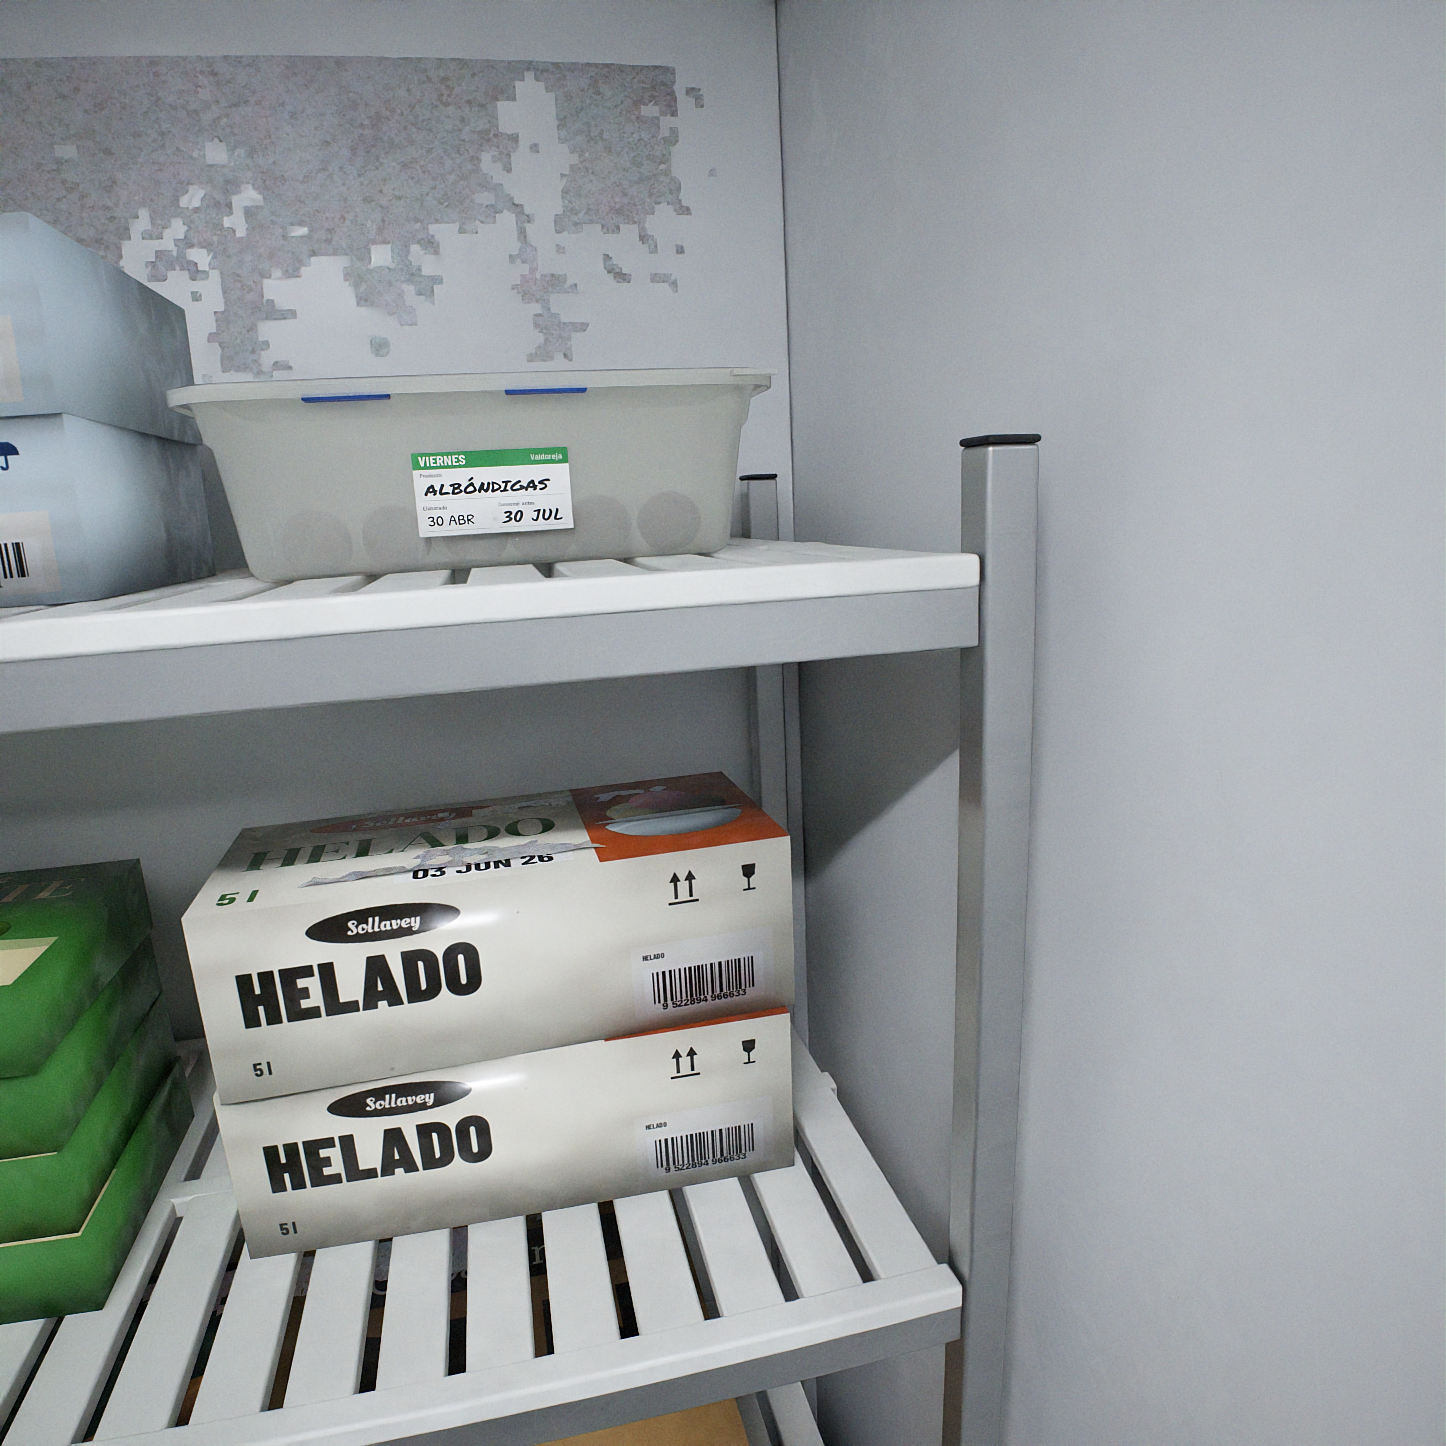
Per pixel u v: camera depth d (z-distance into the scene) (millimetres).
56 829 791
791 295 832
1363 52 279
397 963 552
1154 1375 456
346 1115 569
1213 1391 413
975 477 441
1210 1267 410
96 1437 454
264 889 553
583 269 795
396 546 528
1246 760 366
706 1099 620
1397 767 300
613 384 506
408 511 518
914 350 611
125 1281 559
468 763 863
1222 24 332
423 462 508
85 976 572
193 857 823
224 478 494
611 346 814
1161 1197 442
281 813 833
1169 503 394
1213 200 349
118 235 708
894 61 590
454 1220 601
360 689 391
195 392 468
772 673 869
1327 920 334
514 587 393
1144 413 403
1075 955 499
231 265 732
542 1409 490
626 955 590
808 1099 720
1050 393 470
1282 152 315
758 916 608
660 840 605
